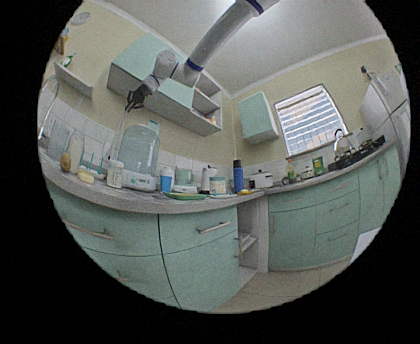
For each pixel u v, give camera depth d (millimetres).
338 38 864
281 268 330
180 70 499
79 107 330
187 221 284
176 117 972
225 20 320
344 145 545
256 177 991
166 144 908
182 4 788
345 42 850
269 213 667
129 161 597
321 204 461
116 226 114
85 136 355
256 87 2000
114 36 573
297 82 1495
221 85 2044
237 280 219
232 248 348
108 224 99
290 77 1606
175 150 962
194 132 1230
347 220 249
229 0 800
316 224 405
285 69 1675
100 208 106
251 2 240
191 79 543
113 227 106
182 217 279
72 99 271
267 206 706
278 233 538
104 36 461
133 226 152
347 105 877
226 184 1336
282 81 1684
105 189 154
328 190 473
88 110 399
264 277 291
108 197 124
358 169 360
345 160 486
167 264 136
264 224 642
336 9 435
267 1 230
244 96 2104
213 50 428
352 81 843
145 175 430
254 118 1424
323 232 331
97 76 467
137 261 82
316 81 1278
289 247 417
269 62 1606
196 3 809
